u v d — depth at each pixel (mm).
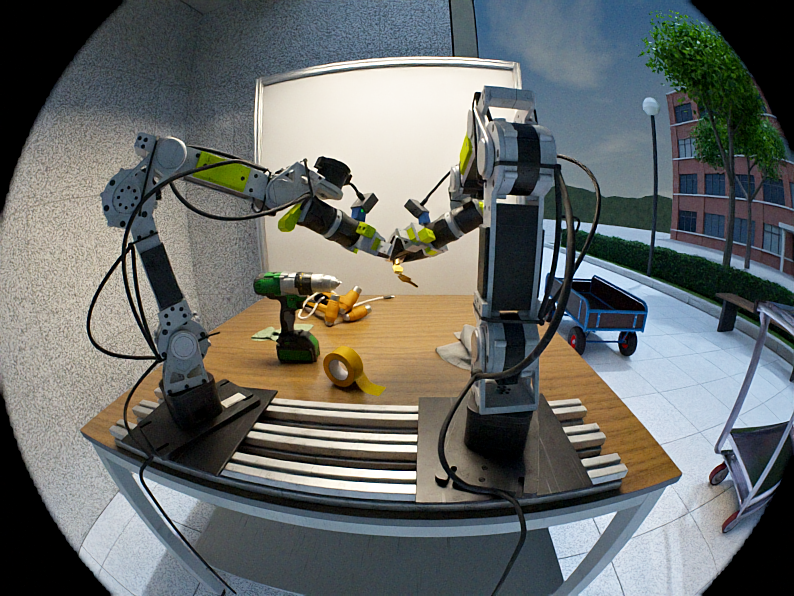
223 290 1799
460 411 470
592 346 2542
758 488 434
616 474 320
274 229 1284
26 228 489
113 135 919
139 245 317
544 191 304
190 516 933
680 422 1370
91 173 843
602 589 615
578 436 404
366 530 361
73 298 828
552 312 3022
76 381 811
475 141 330
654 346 2417
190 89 1401
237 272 1759
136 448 337
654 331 2757
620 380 1950
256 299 1805
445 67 1047
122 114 932
